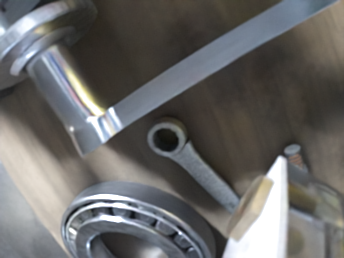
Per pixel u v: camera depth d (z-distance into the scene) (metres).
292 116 0.142
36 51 0.107
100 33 0.148
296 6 0.091
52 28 0.105
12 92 0.172
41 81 0.115
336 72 0.127
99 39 0.149
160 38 0.142
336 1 0.085
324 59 0.126
